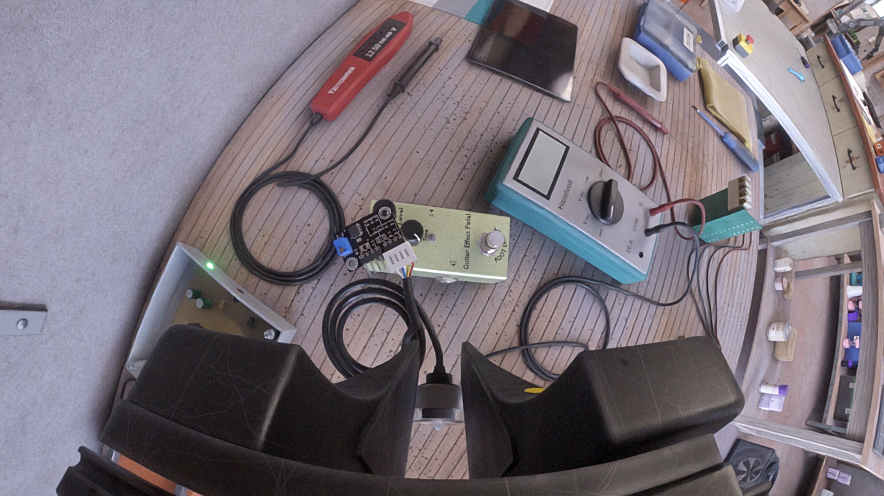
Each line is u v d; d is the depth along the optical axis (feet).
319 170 0.963
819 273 3.515
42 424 0.395
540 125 0.920
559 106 1.112
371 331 0.895
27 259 0.331
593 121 1.121
